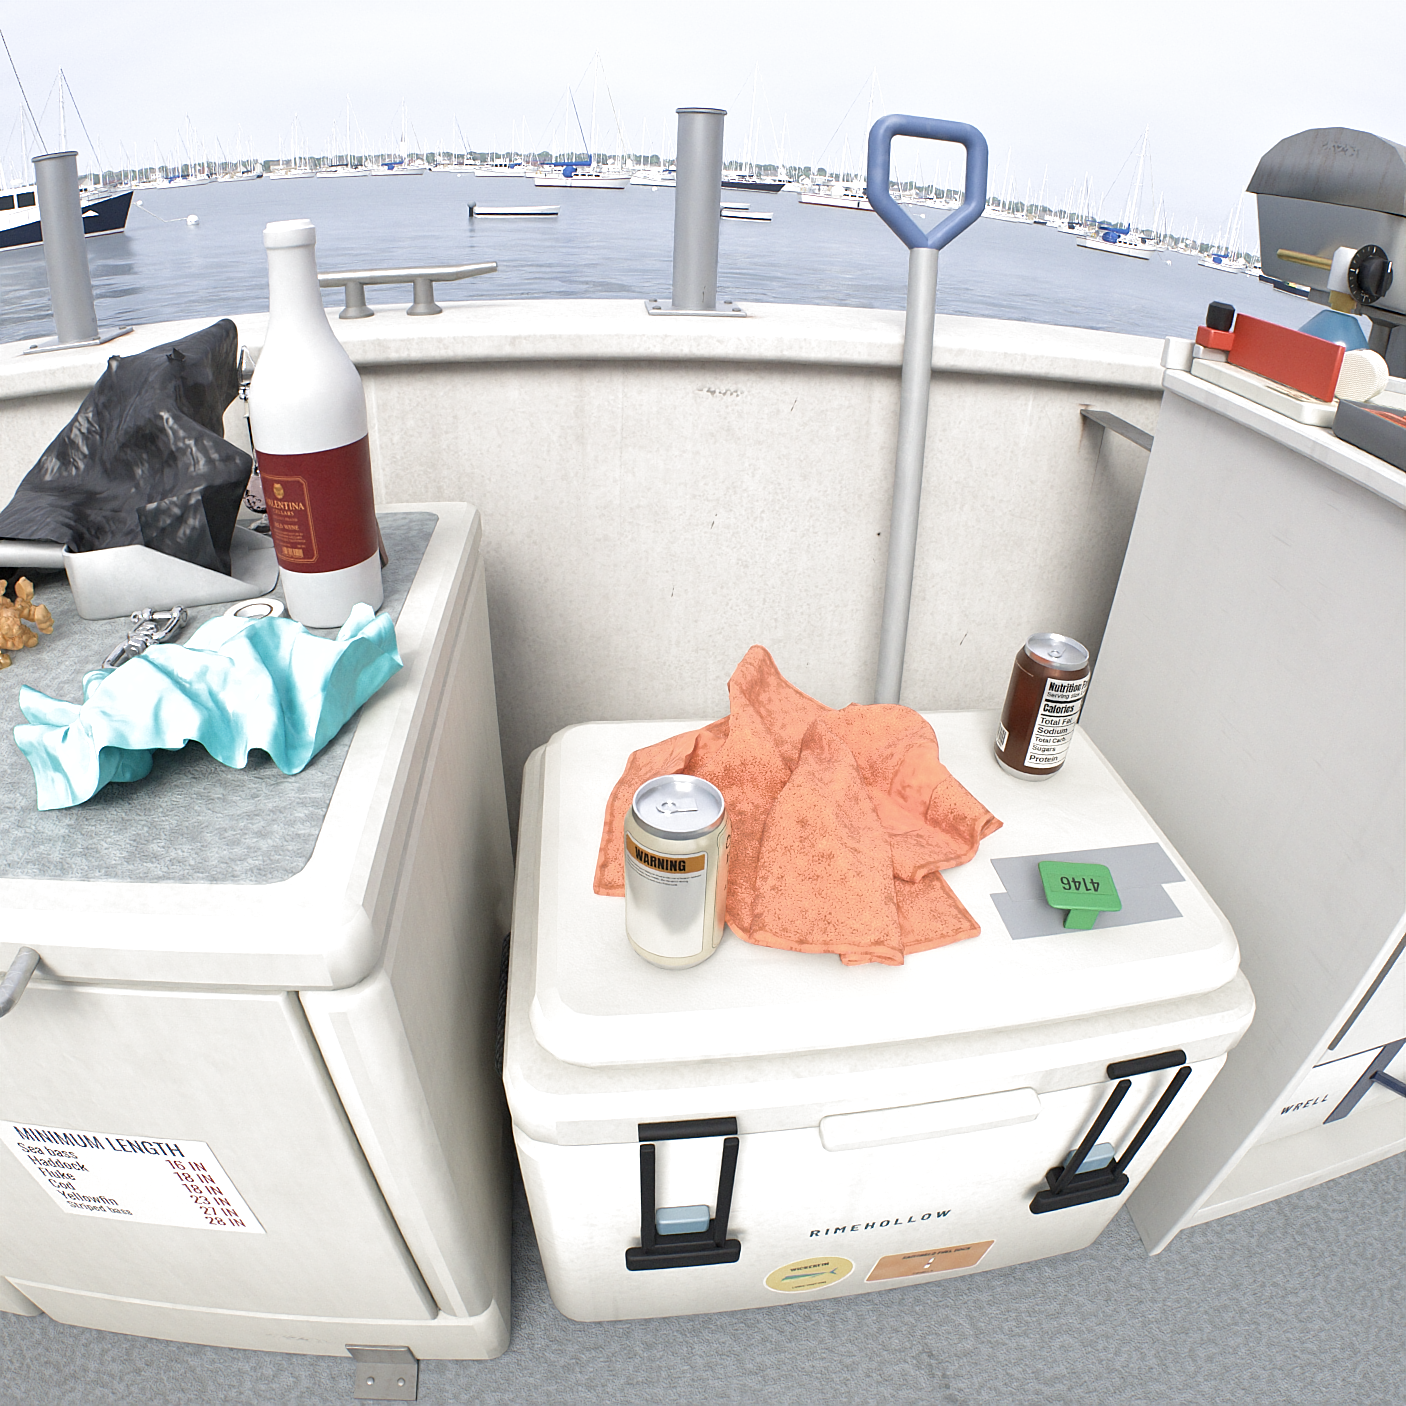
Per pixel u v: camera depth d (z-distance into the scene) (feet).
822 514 3.436
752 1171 1.934
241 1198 1.650
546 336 2.870
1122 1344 2.331
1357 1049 2.034
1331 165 2.906
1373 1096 2.622
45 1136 1.496
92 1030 1.328
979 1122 1.818
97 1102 1.441
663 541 3.418
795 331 2.970
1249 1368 2.187
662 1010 1.781
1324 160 2.942
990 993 1.850
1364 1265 2.432
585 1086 1.769
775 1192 2.007
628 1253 1.979
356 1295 1.958
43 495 2.150
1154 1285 2.502
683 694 3.789
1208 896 2.117
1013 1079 1.867
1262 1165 2.556
